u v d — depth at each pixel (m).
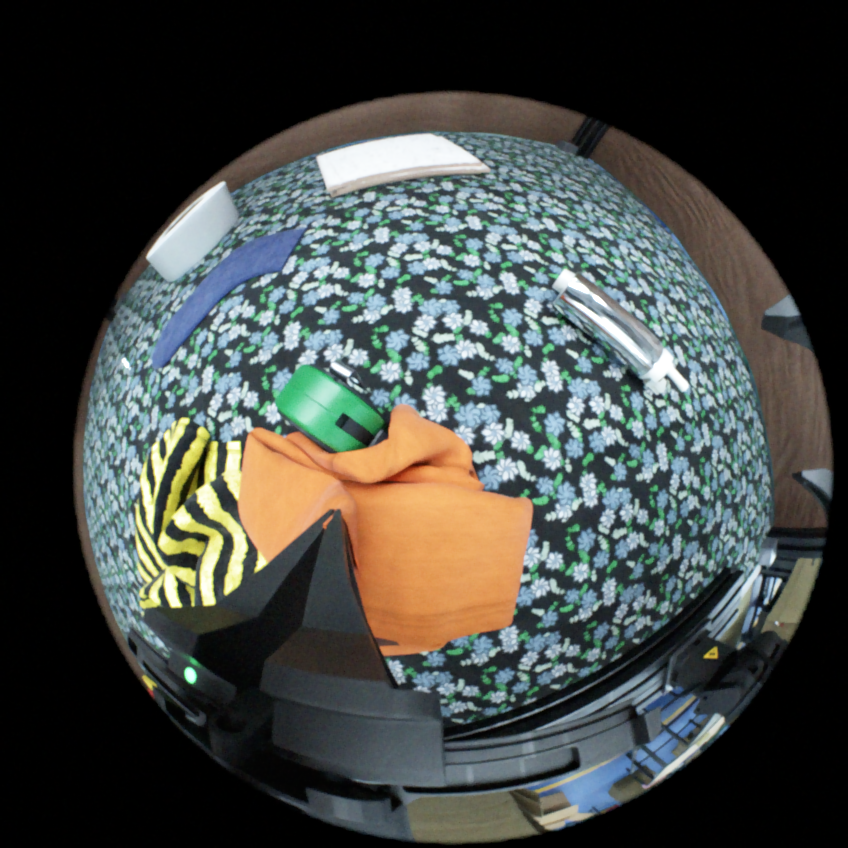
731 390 0.246
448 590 0.166
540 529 0.202
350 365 0.194
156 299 0.165
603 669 0.197
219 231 0.164
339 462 0.134
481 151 0.234
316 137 0.144
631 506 0.212
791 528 0.189
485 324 0.207
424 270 0.205
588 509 0.207
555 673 0.197
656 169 0.137
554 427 0.208
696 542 0.221
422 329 0.201
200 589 0.136
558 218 0.229
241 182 0.166
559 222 0.228
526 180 0.233
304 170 0.200
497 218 0.219
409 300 0.202
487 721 0.181
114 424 0.152
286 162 0.187
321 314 0.194
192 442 0.148
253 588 0.059
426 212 0.211
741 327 0.238
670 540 0.216
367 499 0.155
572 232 0.229
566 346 0.214
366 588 0.165
